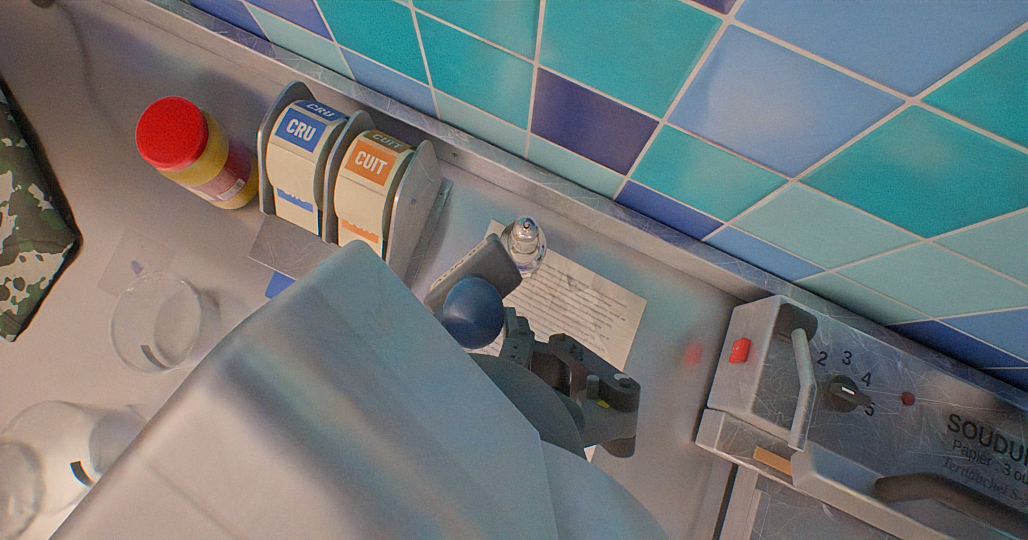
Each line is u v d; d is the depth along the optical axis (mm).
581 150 466
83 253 565
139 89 598
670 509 540
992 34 211
